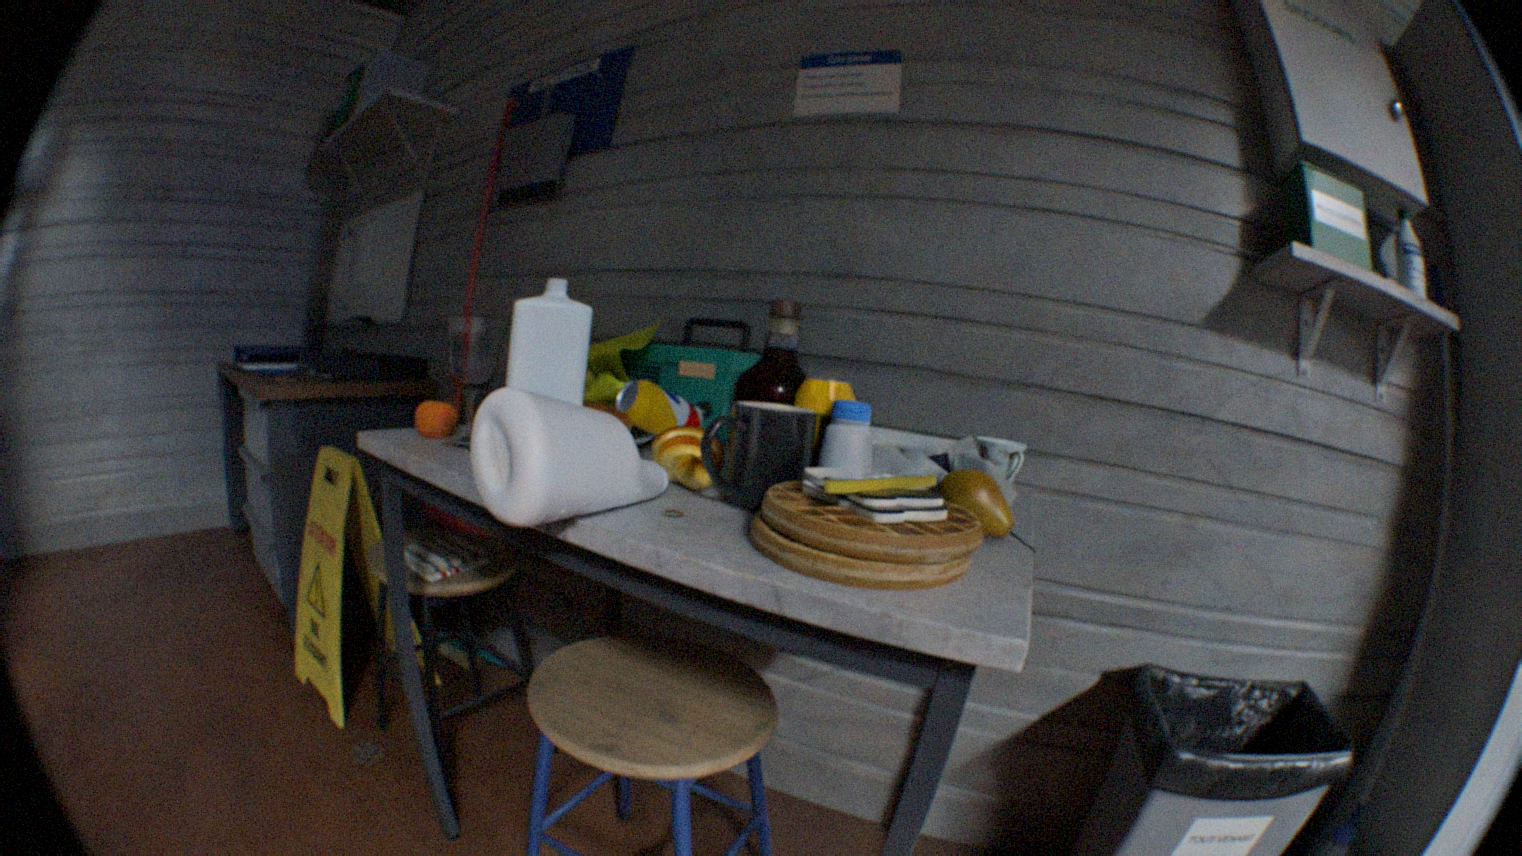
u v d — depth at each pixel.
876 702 1.002
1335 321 0.585
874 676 1.001
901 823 0.362
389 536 0.642
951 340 0.906
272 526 1.042
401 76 1.479
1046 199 0.815
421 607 0.836
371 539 1.076
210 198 1.219
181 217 1.091
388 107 1.302
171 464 1.270
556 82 1.251
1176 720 0.687
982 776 0.909
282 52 1.251
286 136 1.502
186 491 1.359
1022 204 0.834
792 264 1.014
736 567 0.382
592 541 0.428
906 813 0.360
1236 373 0.700
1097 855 0.594
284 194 1.614
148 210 0.883
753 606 0.372
